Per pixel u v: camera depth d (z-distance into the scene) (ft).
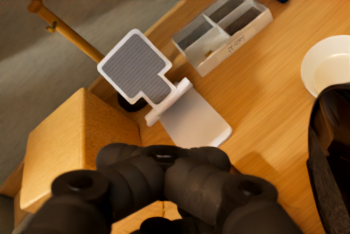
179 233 0.349
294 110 0.833
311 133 0.501
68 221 0.179
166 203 0.951
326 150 0.439
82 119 0.887
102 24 1.328
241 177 0.262
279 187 0.745
